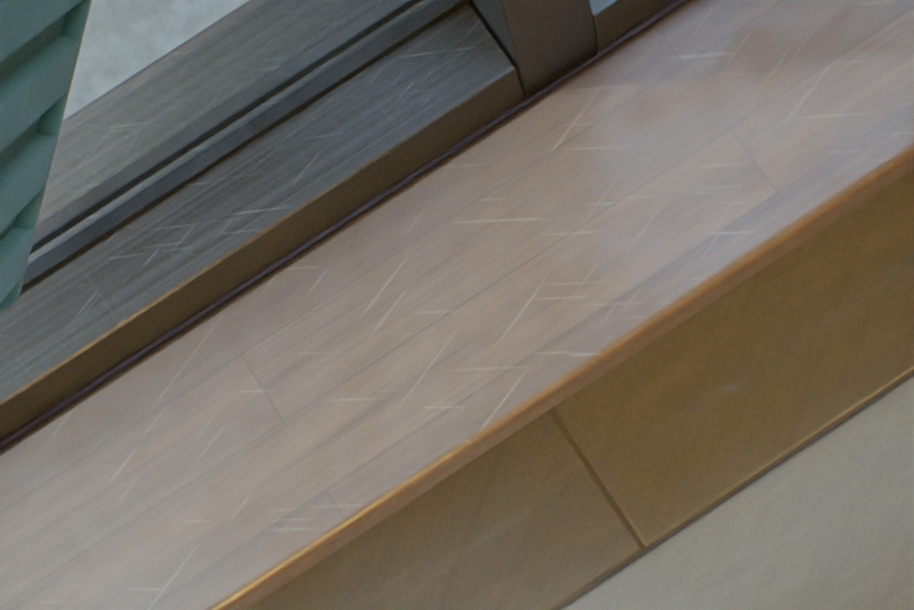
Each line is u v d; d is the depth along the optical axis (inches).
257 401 39.61
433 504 50.82
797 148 39.53
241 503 39.12
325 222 40.14
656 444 50.48
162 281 38.78
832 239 51.27
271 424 39.45
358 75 39.37
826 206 39.20
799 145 39.54
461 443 38.89
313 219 39.64
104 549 39.23
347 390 39.43
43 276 39.03
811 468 49.85
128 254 39.02
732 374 50.69
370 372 39.47
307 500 38.97
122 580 39.03
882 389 50.19
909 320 50.48
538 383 38.98
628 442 50.58
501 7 36.20
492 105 39.92
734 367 50.73
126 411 39.90
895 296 50.68
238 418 39.57
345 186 39.12
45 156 3.49
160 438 39.67
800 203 39.24
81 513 39.48
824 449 49.93
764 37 40.21
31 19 3.01
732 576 49.42
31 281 38.92
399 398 39.26
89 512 39.46
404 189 40.37
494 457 50.93
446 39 39.32
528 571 50.07
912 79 39.59
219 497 39.21
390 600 50.33
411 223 40.15
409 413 39.15
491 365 39.19
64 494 39.62
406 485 38.86
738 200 39.41
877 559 49.08
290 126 39.27
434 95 39.06
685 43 40.39
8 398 38.59
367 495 38.84
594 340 39.06
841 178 39.26
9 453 39.98
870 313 50.65
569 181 39.95
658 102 40.14
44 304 38.97
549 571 50.01
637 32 40.69
